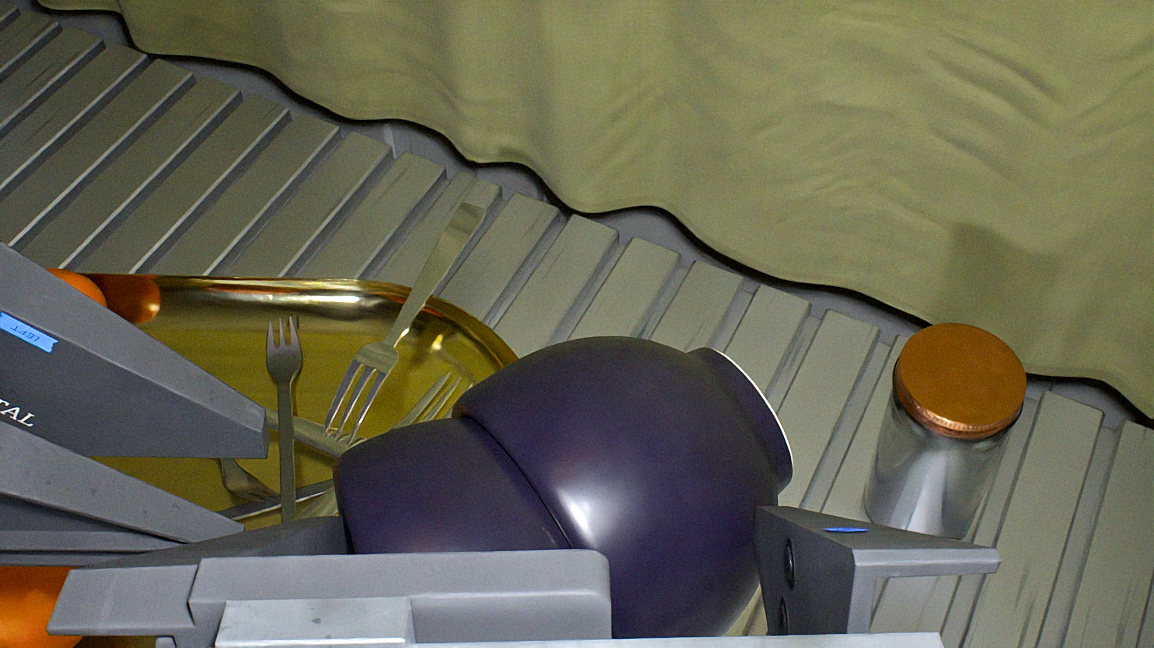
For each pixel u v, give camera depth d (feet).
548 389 0.884
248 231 2.456
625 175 2.391
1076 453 2.065
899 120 1.984
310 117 2.651
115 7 2.895
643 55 2.186
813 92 1.989
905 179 2.057
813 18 1.890
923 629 1.876
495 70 2.368
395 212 2.465
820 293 3.179
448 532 0.813
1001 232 1.985
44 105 2.701
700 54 2.082
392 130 3.605
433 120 2.596
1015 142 1.867
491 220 2.496
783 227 2.228
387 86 2.578
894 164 2.050
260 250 2.411
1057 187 1.862
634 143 2.337
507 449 0.858
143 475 2.082
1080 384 2.950
